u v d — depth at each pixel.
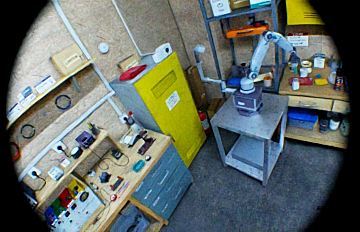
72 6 1.155
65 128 1.282
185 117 1.849
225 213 1.550
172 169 1.550
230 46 1.909
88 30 1.308
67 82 1.243
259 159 1.608
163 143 1.404
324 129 1.423
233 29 1.512
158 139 1.471
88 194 1.172
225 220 1.497
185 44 2.325
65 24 1.137
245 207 1.519
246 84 1.186
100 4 1.336
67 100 1.265
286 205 1.371
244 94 1.232
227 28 1.771
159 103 1.489
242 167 1.719
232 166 1.797
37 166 1.127
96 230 0.969
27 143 1.055
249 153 1.708
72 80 1.179
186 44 2.314
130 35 1.609
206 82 2.612
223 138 2.320
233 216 1.498
